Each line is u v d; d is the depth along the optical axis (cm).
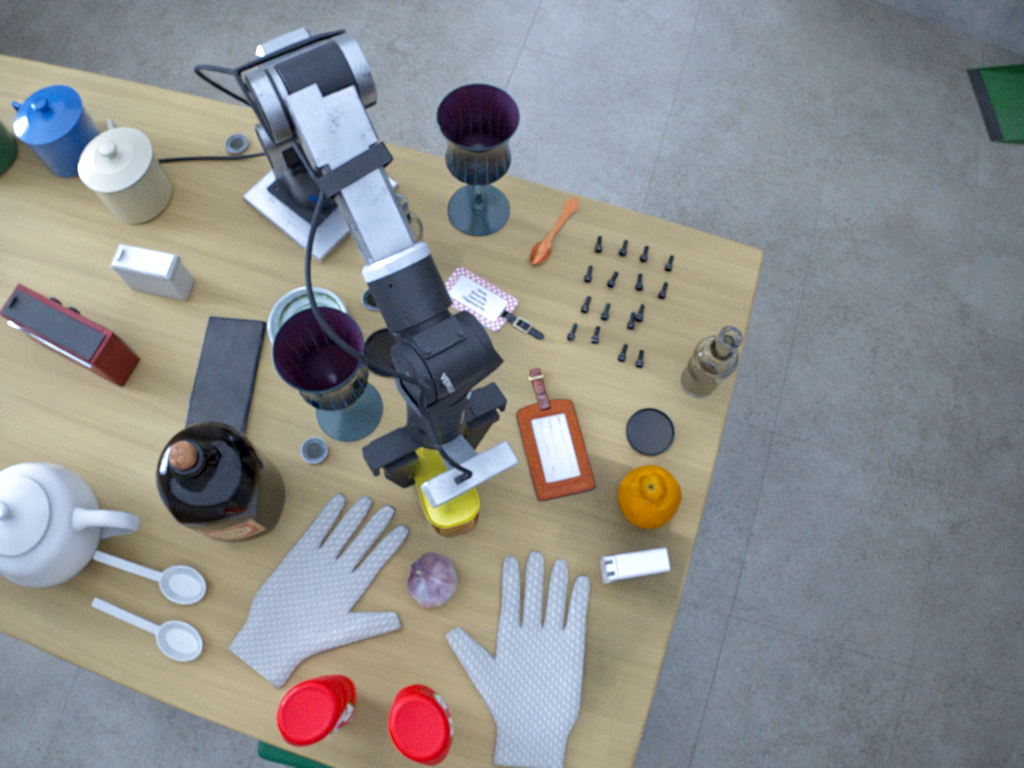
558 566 92.6
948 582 166.6
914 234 192.1
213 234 105.4
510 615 90.8
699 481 96.9
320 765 111.7
